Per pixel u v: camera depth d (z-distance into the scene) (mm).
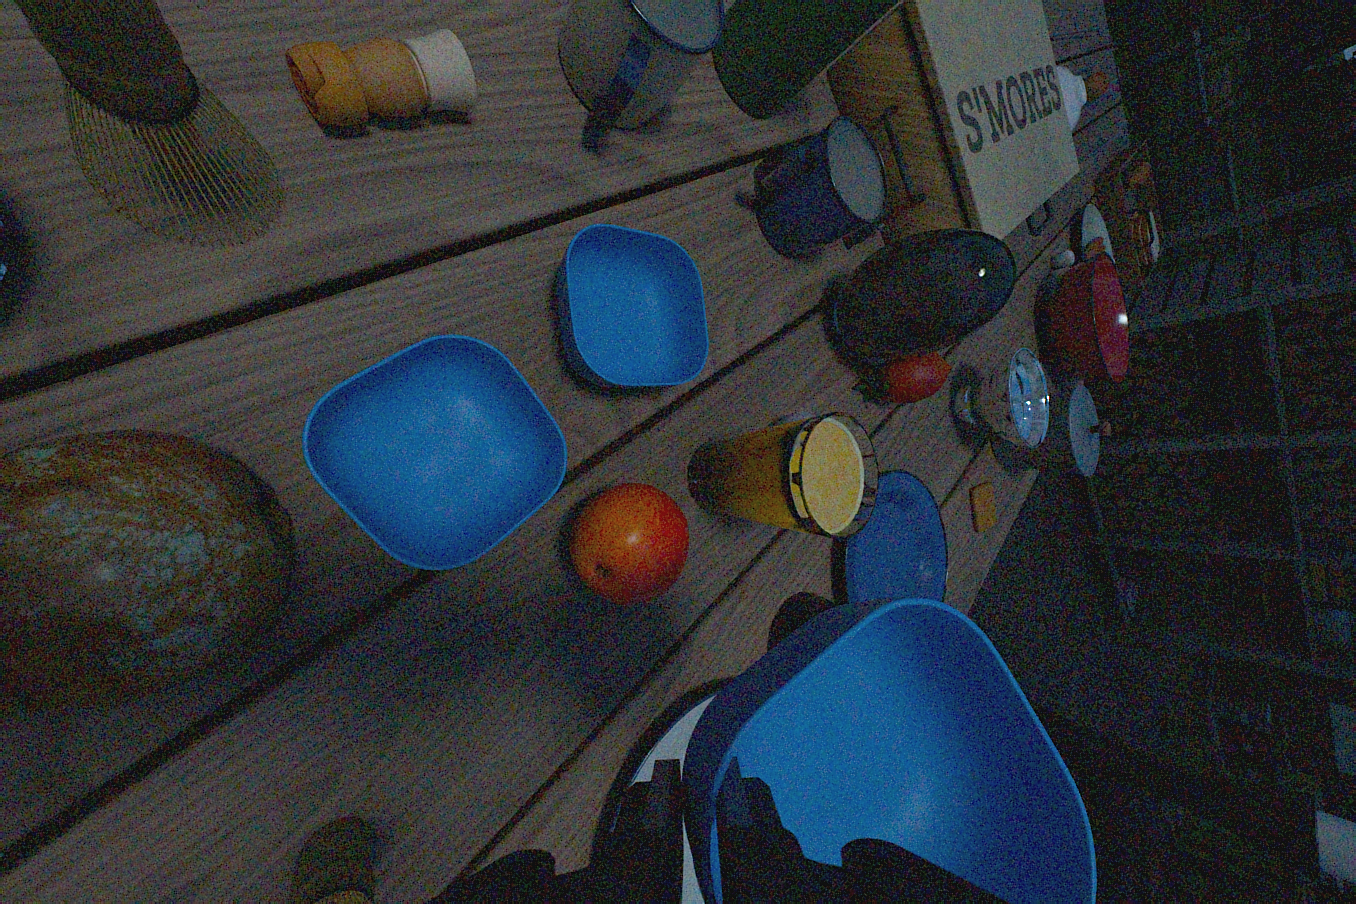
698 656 344
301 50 203
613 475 311
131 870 180
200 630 159
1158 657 4262
